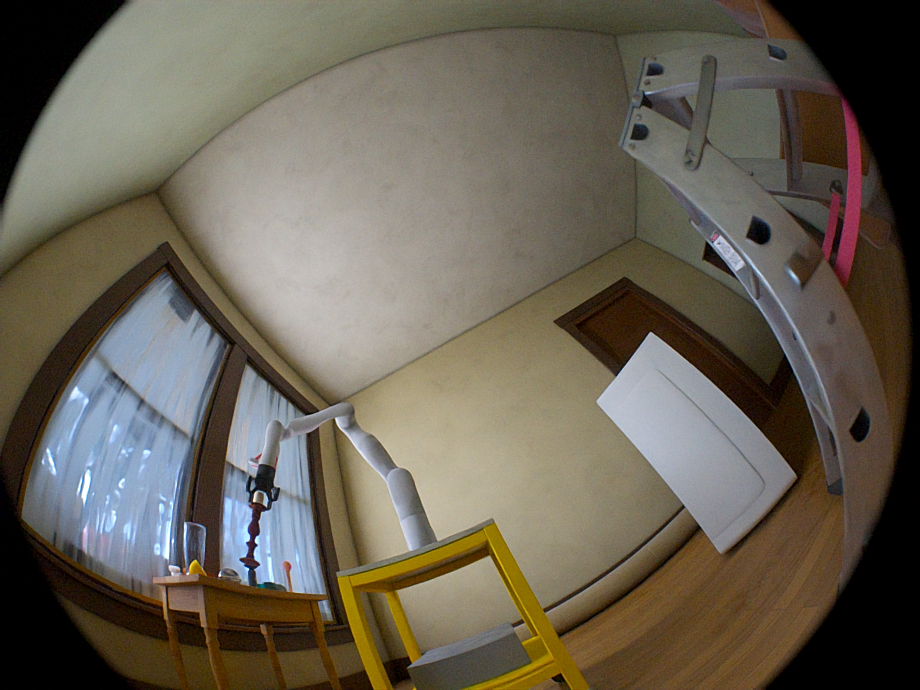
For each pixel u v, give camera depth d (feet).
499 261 8.799
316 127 4.725
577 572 4.036
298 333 7.542
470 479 6.319
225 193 4.639
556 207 8.333
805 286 0.389
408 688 2.392
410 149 5.862
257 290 6.333
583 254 10.011
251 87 2.793
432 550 1.852
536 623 1.274
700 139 0.660
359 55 3.921
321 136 4.902
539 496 5.485
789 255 0.437
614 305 8.695
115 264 2.321
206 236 4.941
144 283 3.088
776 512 1.102
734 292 6.648
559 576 4.113
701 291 7.335
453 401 8.109
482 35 4.339
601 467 5.386
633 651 1.129
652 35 3.466
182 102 1.678
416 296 8.418
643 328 7.628
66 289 1.186
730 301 6.527
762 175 0.915
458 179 6.759
